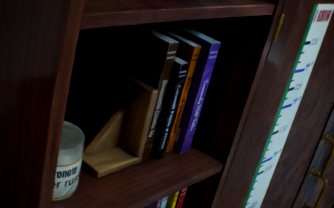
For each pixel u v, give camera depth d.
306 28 0.959
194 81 0.881
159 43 0.799
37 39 0.524
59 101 0.534
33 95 0.547
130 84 0.830
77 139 0.716
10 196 0.621
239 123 0.909
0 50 0.571
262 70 0.886
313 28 0.984
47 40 0.514
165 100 0.849
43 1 0.507
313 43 1.019
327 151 1.464
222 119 0.928
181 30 0.875
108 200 0.752
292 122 1.132
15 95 0.569
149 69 0.822
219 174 0.957
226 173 0.966
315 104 1.200
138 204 0.772
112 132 0.842
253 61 0.866
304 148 1.289
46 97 0.533
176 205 0.986
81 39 0.935
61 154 0.682
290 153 1.219
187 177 0.869
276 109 1.024
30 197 0.592
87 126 0.928
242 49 0.874
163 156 0.903
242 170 1.032
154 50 0.808
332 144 1.472
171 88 0.837
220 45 0.899
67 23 0.493
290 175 1.301
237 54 0.882
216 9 0.694
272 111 1.012
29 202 0.596
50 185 0.584
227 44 0.890
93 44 0.966
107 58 0.873
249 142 0.983
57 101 0.532
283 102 1.035
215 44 0.853
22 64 0.549
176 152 0.934
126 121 0.852
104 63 0.880
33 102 0.549
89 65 0.985
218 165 0.934
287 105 1.060
